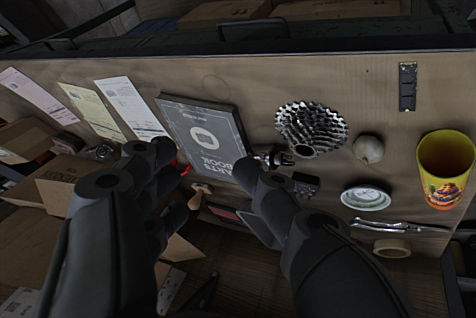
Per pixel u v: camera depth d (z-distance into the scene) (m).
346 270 0.055
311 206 0.540
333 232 0.077
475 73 0.286
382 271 0.057
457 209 0.456
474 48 0.271
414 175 0.410
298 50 0.324
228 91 0.381
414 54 0.289
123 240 0.054
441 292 0.559
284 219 0.089
